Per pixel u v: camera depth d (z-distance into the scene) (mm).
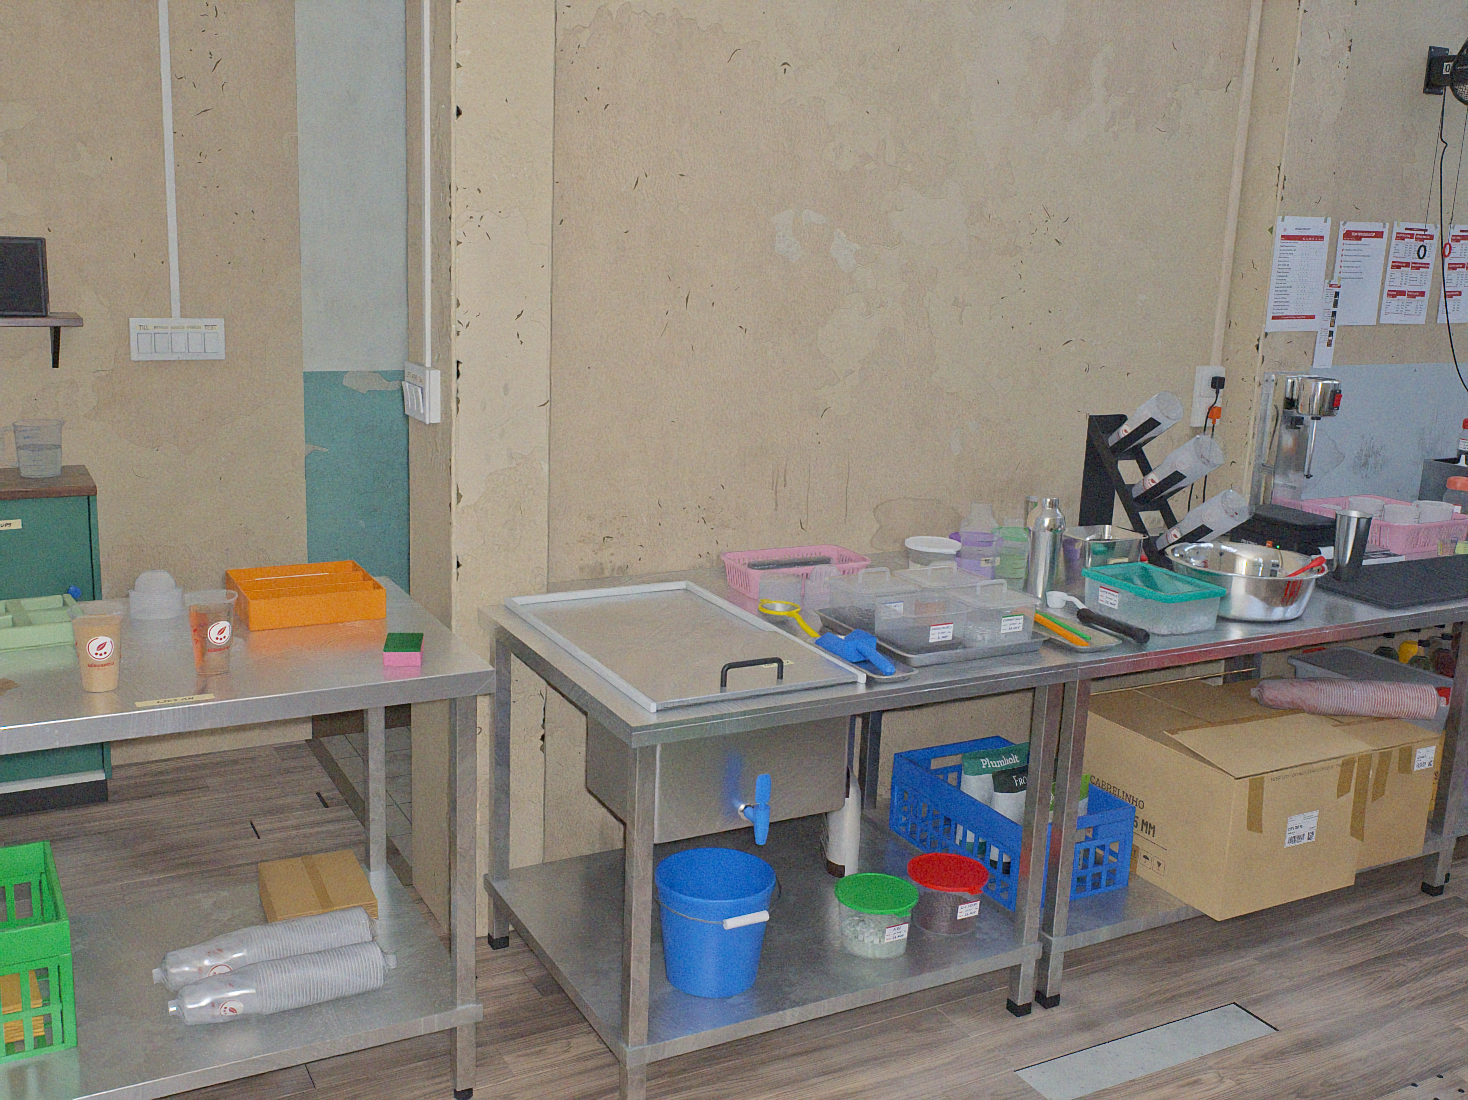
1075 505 4147
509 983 3170
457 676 2533
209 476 4223
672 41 3270
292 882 3009
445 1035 2962
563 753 3519
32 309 3769
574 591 3258
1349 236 4451
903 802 3645
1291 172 4087
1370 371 4627
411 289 3256
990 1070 2921
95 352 4007
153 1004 2666
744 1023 2750
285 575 2975
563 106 3180
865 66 3519
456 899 2655
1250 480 4269
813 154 3503
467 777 2611
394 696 2485
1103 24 3837
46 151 3849
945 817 3714
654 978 2887
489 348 3068
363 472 4438
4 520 3729
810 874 3370
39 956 2462
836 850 3349
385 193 4293
